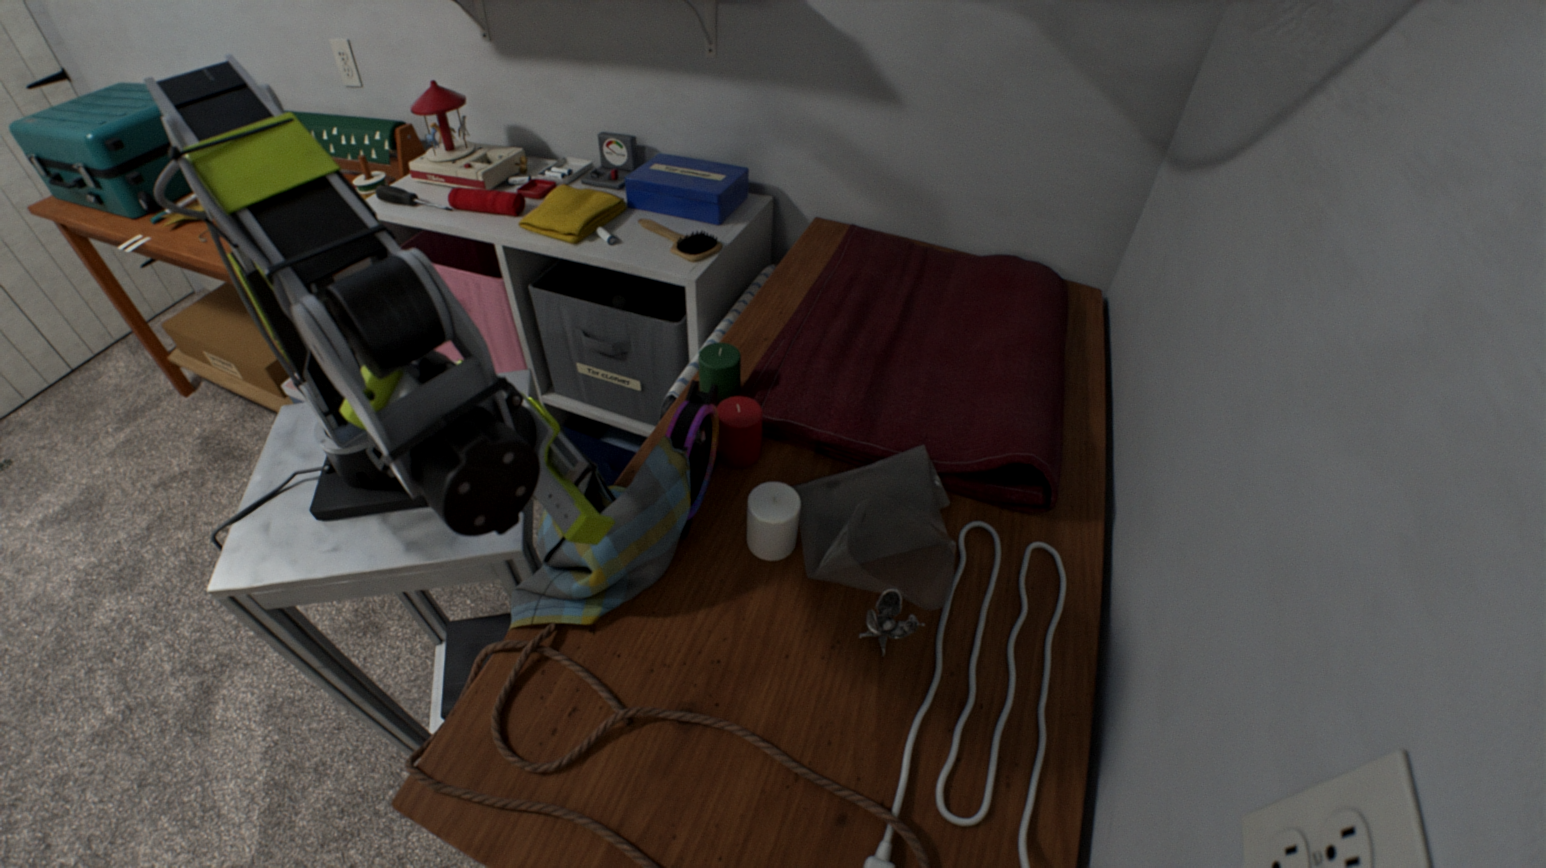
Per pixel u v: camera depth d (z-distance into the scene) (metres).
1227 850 0.298
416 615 1.143
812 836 0.457
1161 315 0.718
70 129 1.156
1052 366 0.795
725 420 0.678
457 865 1.059
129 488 1.642
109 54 1.622
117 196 1.230
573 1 1.044
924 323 0.897
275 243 0.299
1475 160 0.249
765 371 0.808
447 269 1.181
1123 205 0.936
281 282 0.288
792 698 0.537
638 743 0.504
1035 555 0.645
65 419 1.841
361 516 0.665
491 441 0.312
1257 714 0.318
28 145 1.254
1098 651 0.607
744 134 1.115
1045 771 0.490
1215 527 0.444
